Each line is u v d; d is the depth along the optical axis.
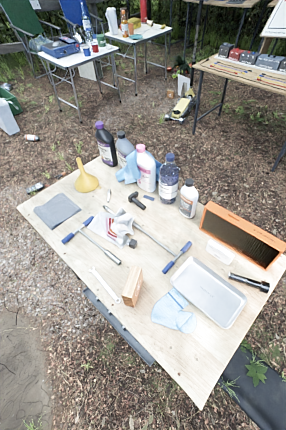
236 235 0.867
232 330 0.730
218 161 2.493
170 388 1.291
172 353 0.695
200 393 0.634
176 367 0.672
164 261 0.883
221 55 2.310
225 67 2.194
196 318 0.755
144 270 0.863
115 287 0.825
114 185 1.146
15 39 4.131
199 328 0.736
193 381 0.650
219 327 0.737
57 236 0.966
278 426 1.221
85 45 2.855
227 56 2.278
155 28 3.265
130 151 1.050
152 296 0.803
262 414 1.228
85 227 0.991
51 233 0.976
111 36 3.090
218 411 1.236
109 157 1.177
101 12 4.914
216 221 0.876
